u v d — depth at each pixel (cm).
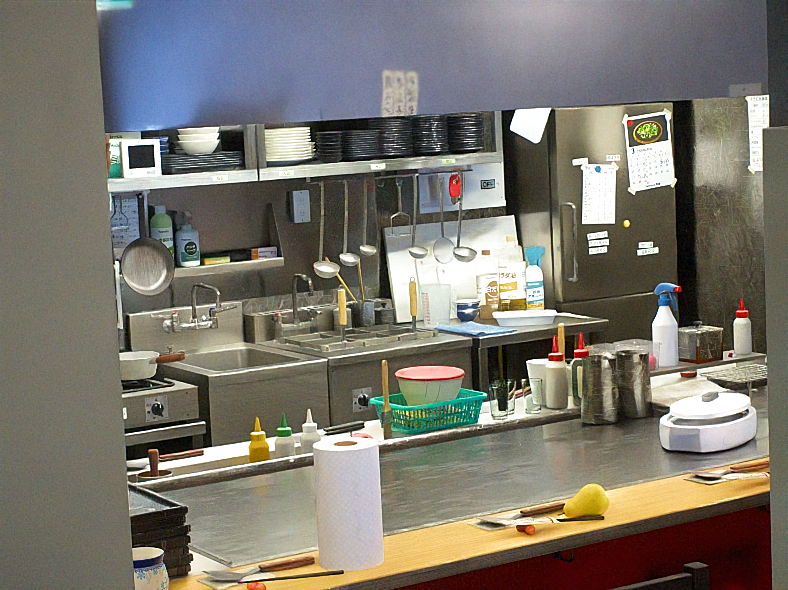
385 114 340.1
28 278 82.3
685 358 510.7
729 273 709.5
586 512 360.0
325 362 600.2
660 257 722.2
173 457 438.4
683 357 511.3
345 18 333.7
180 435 572.6
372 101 338.3
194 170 602.7
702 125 714.0
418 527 359.3
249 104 324.0
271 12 325.1
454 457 428.3
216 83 320.1
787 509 200.1
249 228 652.5
